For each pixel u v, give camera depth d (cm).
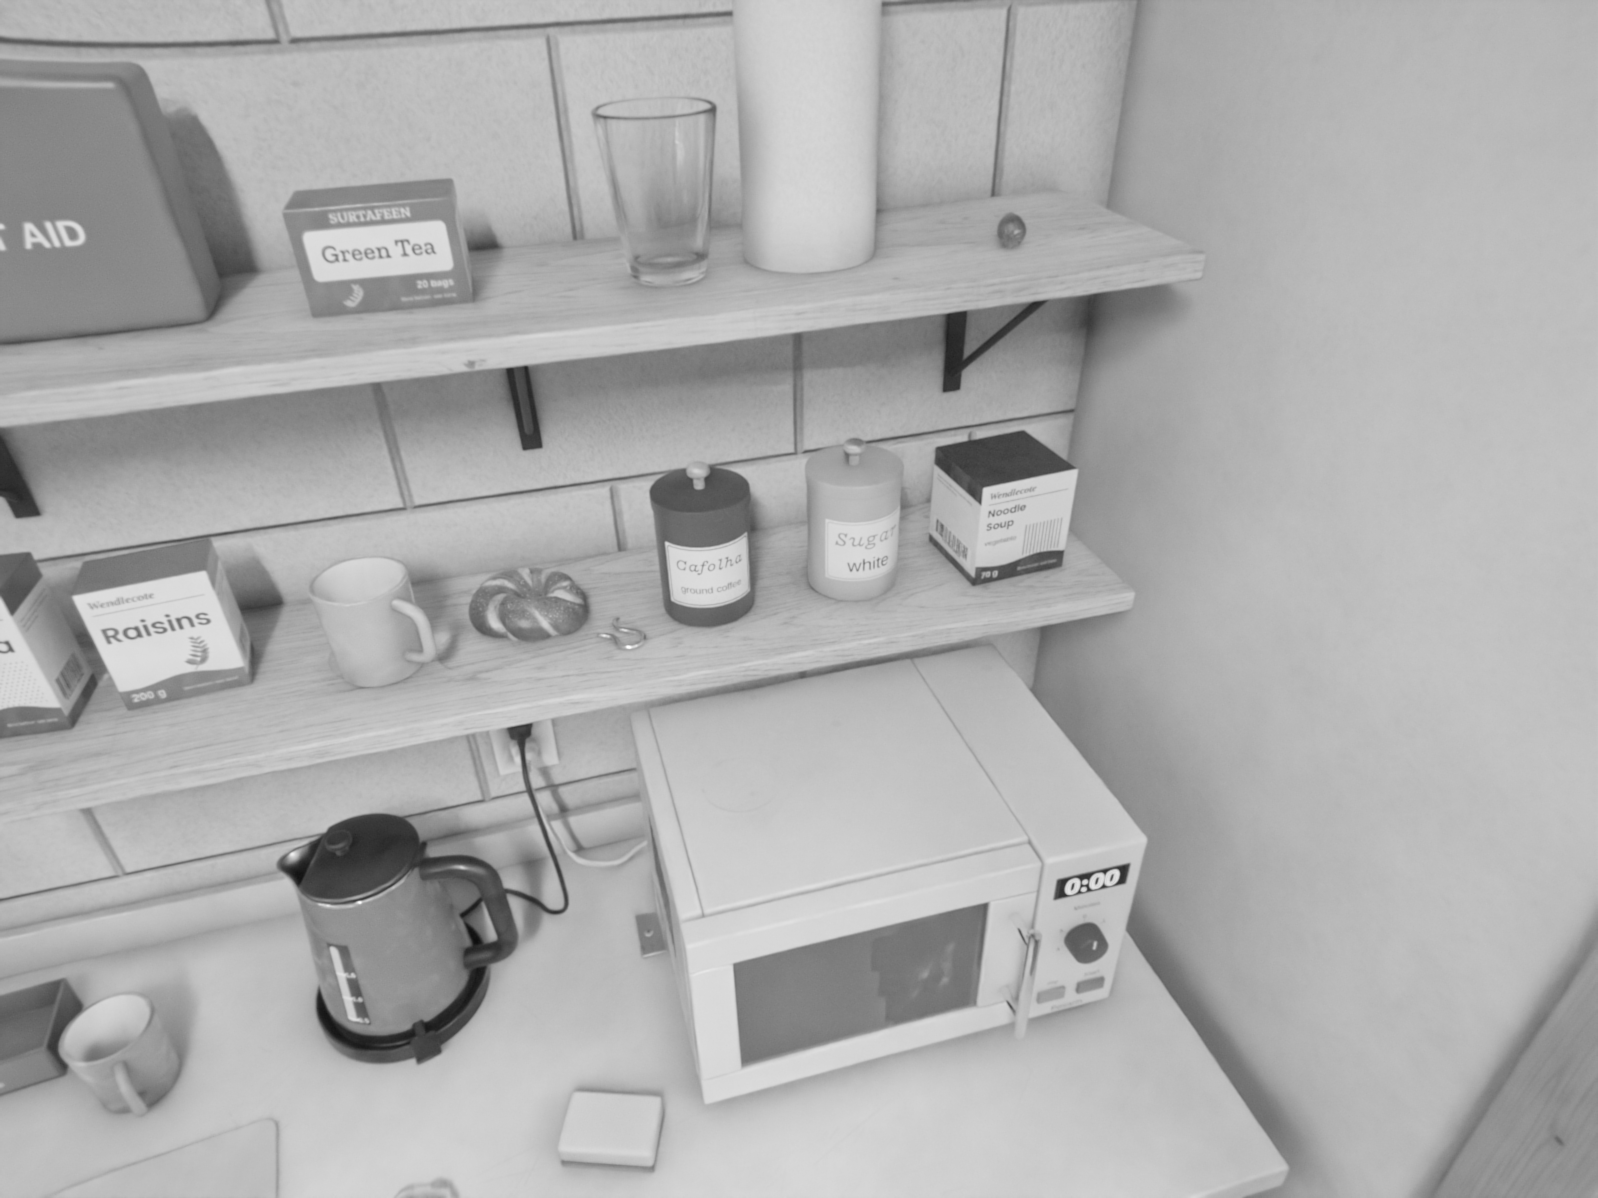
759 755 108.2
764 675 95.3
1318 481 83.1
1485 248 65.8
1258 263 85.2
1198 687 103.5
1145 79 94.9
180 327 76.2
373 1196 98.3
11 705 87.3
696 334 75.7
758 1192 97.4
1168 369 99.1
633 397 102.5
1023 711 112.8
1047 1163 98.7
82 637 101.1
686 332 75.4
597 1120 100.2
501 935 109.8
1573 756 66.3
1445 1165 83.6
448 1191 98.4
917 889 93.3
